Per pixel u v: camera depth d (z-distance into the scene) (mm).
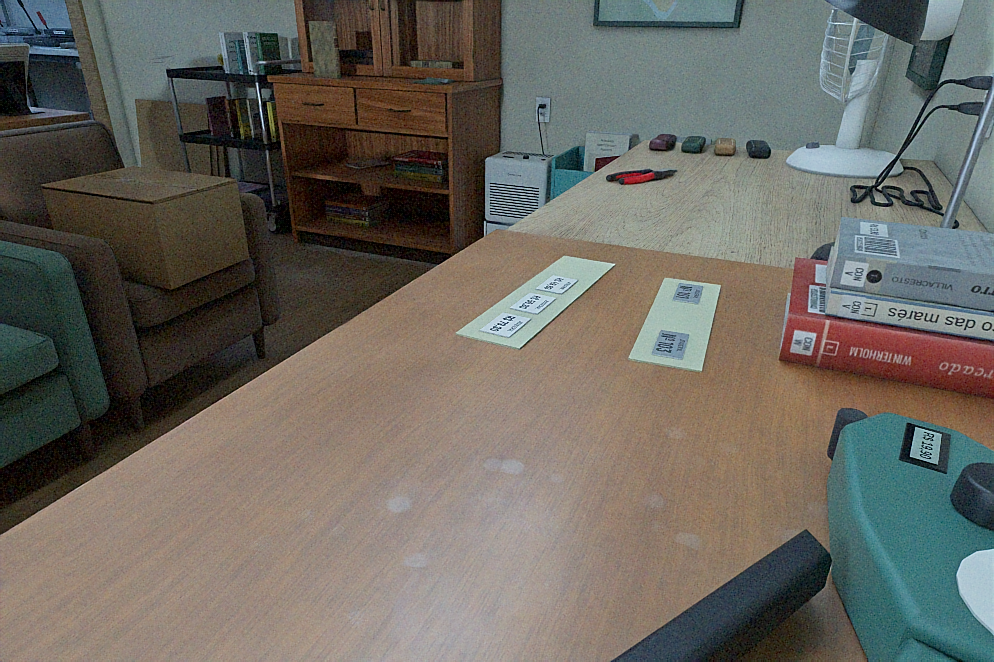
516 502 341
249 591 286
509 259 689
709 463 373
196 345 2068
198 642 263
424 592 287
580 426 406
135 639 264
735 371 473
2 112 2306
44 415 1668
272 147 3600
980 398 443
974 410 429
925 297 446
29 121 2219
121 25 4246
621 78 3158
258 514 331
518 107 3414
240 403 425
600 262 679
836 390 450
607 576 296
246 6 3826
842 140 1322
